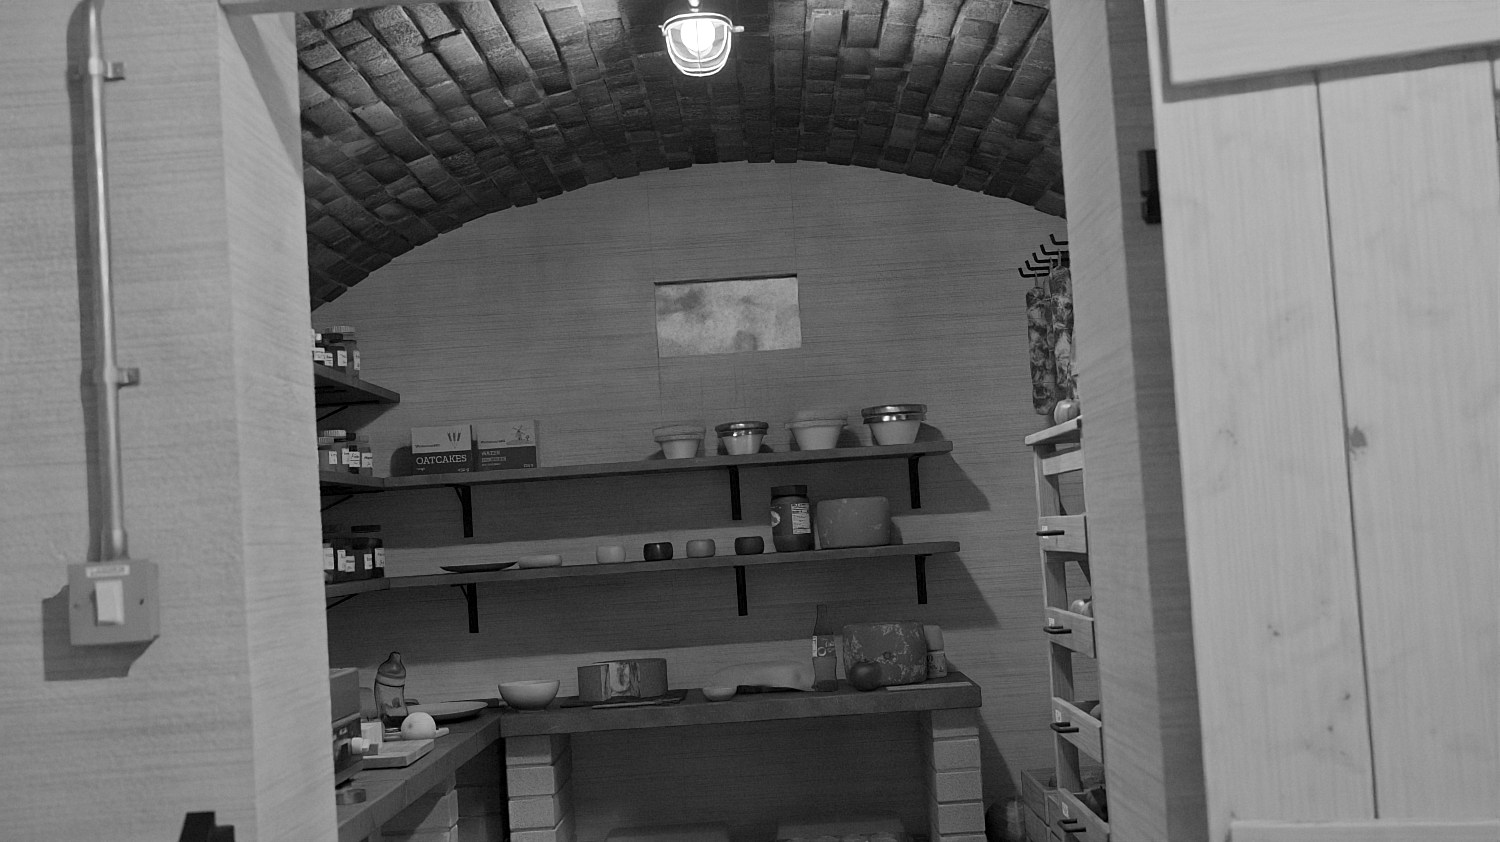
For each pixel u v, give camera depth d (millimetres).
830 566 5275
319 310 5327
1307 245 1817
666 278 5322
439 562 5287
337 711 3442
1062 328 4738
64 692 1946
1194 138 1856
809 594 5272
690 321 5362
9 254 1970
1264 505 1824
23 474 1958
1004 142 4675
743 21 3867
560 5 3606
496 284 5326
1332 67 1814
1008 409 5293
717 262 5323
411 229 5095
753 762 5249
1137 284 1957
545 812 4799
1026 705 5249
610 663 5046
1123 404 2016
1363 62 1799
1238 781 1824
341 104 3829
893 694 4758
